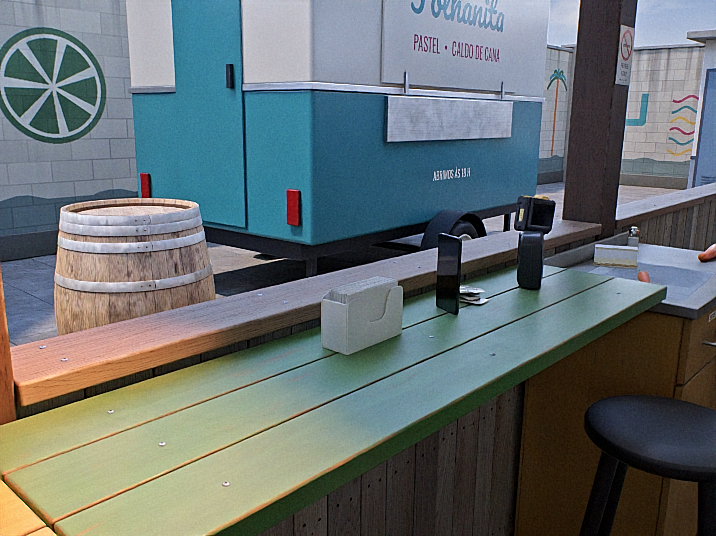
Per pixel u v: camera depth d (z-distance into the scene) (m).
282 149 4.024
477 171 5.425
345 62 3.973
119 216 2.627
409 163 4.654
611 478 1.307
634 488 1.774
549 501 1.962
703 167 10.274
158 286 2.695
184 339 1.035
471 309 1.384
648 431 1.310
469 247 1.786
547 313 1.362
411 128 4.557
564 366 1.857
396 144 4.500
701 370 1.766
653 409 1.409
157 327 1.086
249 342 1.160
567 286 1.583
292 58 3.845
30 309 4.570
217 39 4.204
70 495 0.694
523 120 5.932
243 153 4.235
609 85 2.123
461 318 1.321
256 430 0.842
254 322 1.135
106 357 0.950
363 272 1.486
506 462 2.005
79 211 2.964
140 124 4.942
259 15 3.957
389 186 4.512
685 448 1.243
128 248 2.639
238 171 4.288
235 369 1.043
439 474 1.722
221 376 1.014
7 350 0.843
